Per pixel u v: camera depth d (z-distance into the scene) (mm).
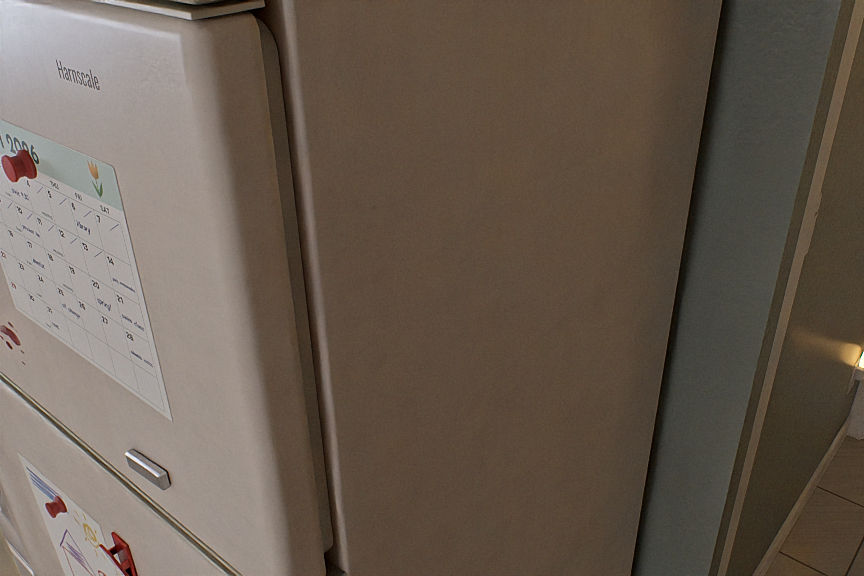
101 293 613
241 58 425
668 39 823
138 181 499
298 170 491
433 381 678
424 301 630
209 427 577
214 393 548
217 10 406
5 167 598
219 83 420
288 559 601
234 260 469
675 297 1171
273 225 481
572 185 761
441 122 575
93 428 766
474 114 603
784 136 975
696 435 1246
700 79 923
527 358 804
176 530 728
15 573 1235
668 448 1294
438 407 699
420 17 523
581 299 860
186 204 470
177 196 473
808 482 2319
